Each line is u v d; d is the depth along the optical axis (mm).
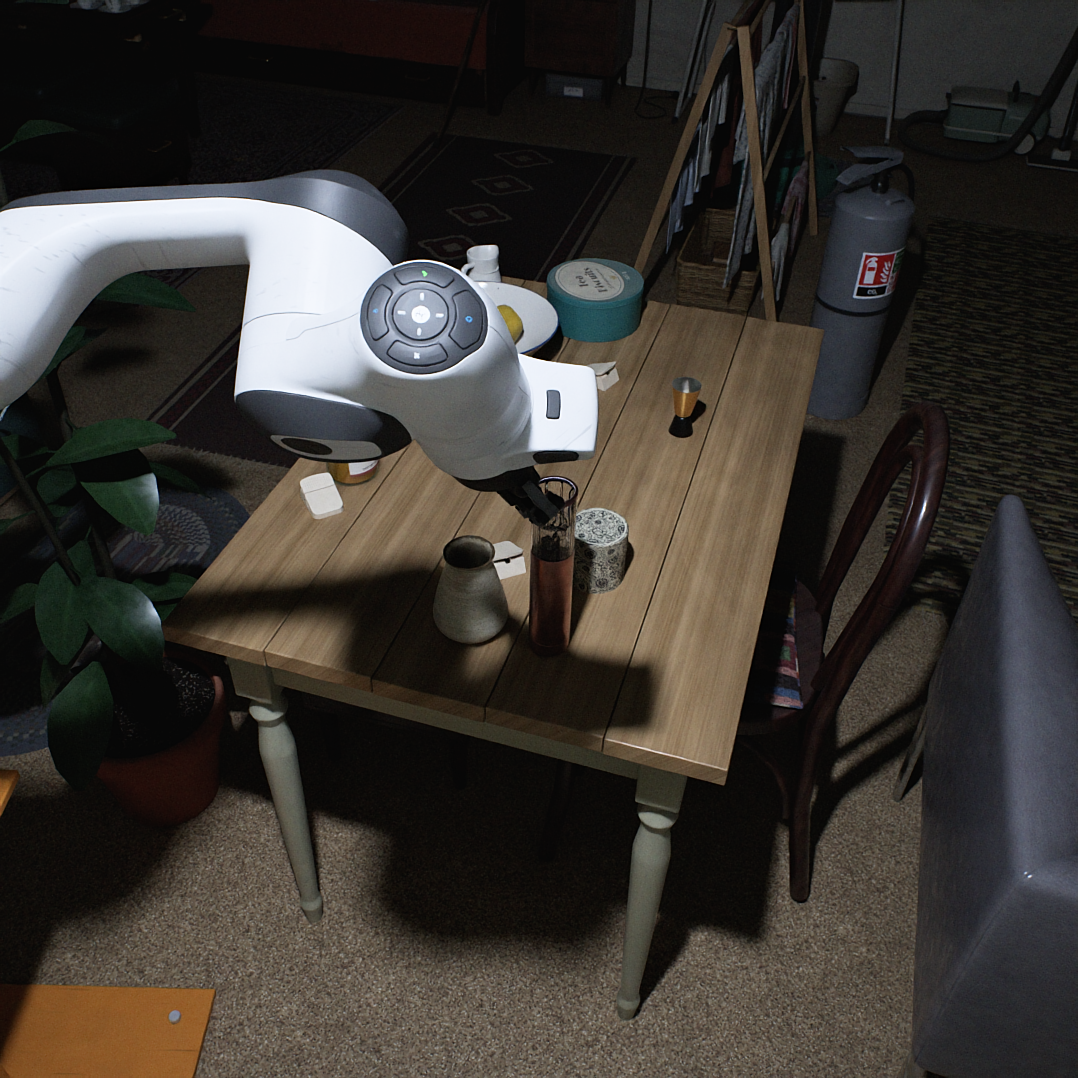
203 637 1283
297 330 630
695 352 1817
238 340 3272
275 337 638
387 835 1946
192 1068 1608
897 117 4958
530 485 825
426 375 592
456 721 1332
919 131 4836
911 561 1352
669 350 1820
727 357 1807
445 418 635
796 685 1615
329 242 651
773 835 1966
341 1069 1628
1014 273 3749
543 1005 1712
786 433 1638
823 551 2584
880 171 2650
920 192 4296
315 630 1292
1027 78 4711
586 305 1788
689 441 1615
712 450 1599
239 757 2072
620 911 1841
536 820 1978
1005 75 4730
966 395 3129
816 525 2659
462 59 4540
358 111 4844
